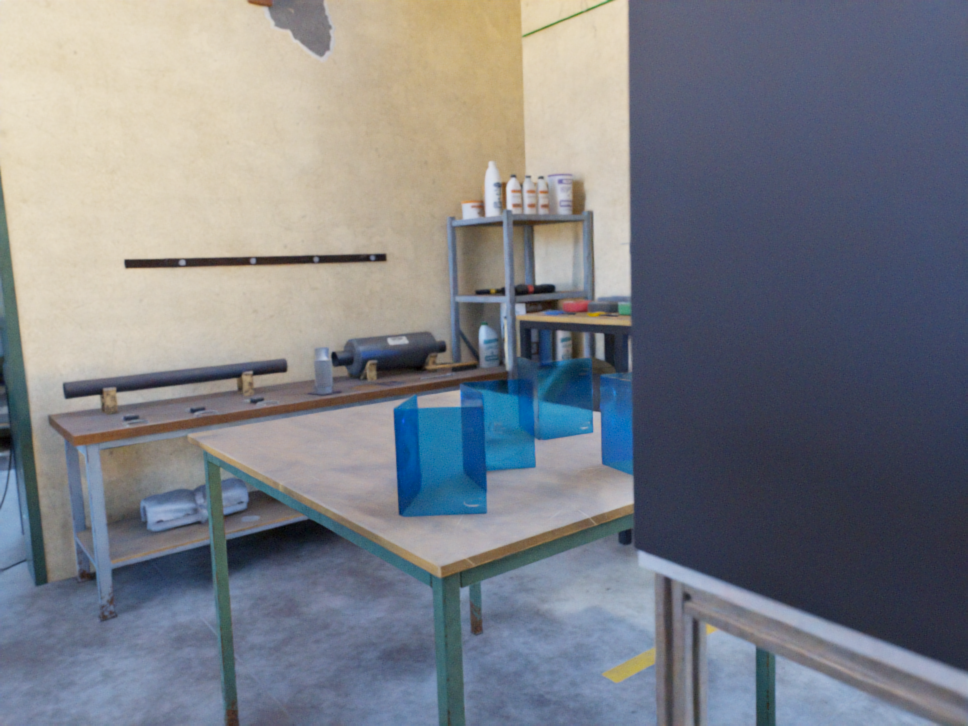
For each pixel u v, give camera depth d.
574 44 3.856
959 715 0.525
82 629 2.543
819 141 0.541
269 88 3.324
